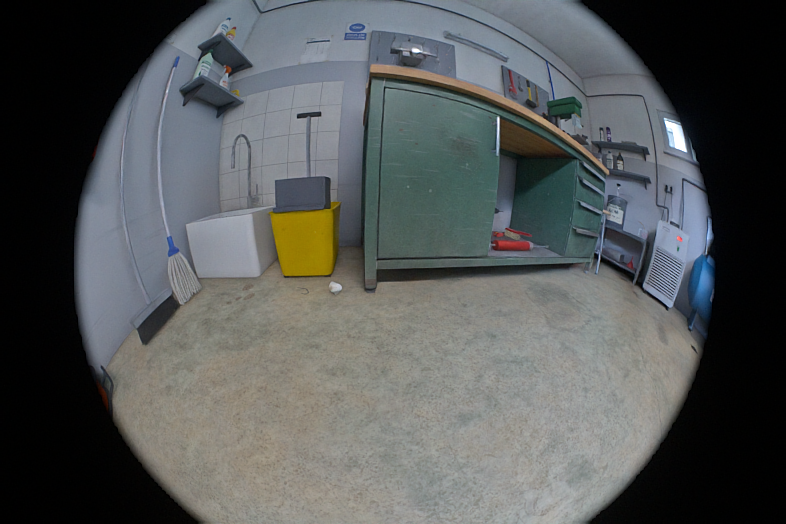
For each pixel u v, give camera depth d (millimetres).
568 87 1044
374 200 670
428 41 833
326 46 771
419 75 487
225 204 1078
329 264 897
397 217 711
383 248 745
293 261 847
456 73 1005
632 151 759
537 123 622
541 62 920
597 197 870
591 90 920
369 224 698
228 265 796
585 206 829
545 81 1032
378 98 530
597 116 1073
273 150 1034
